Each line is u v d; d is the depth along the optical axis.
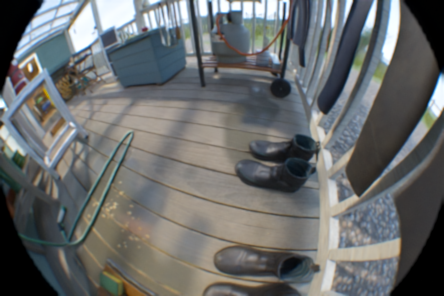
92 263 0.208
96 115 0.947
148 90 1.102
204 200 0.453
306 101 0.623
